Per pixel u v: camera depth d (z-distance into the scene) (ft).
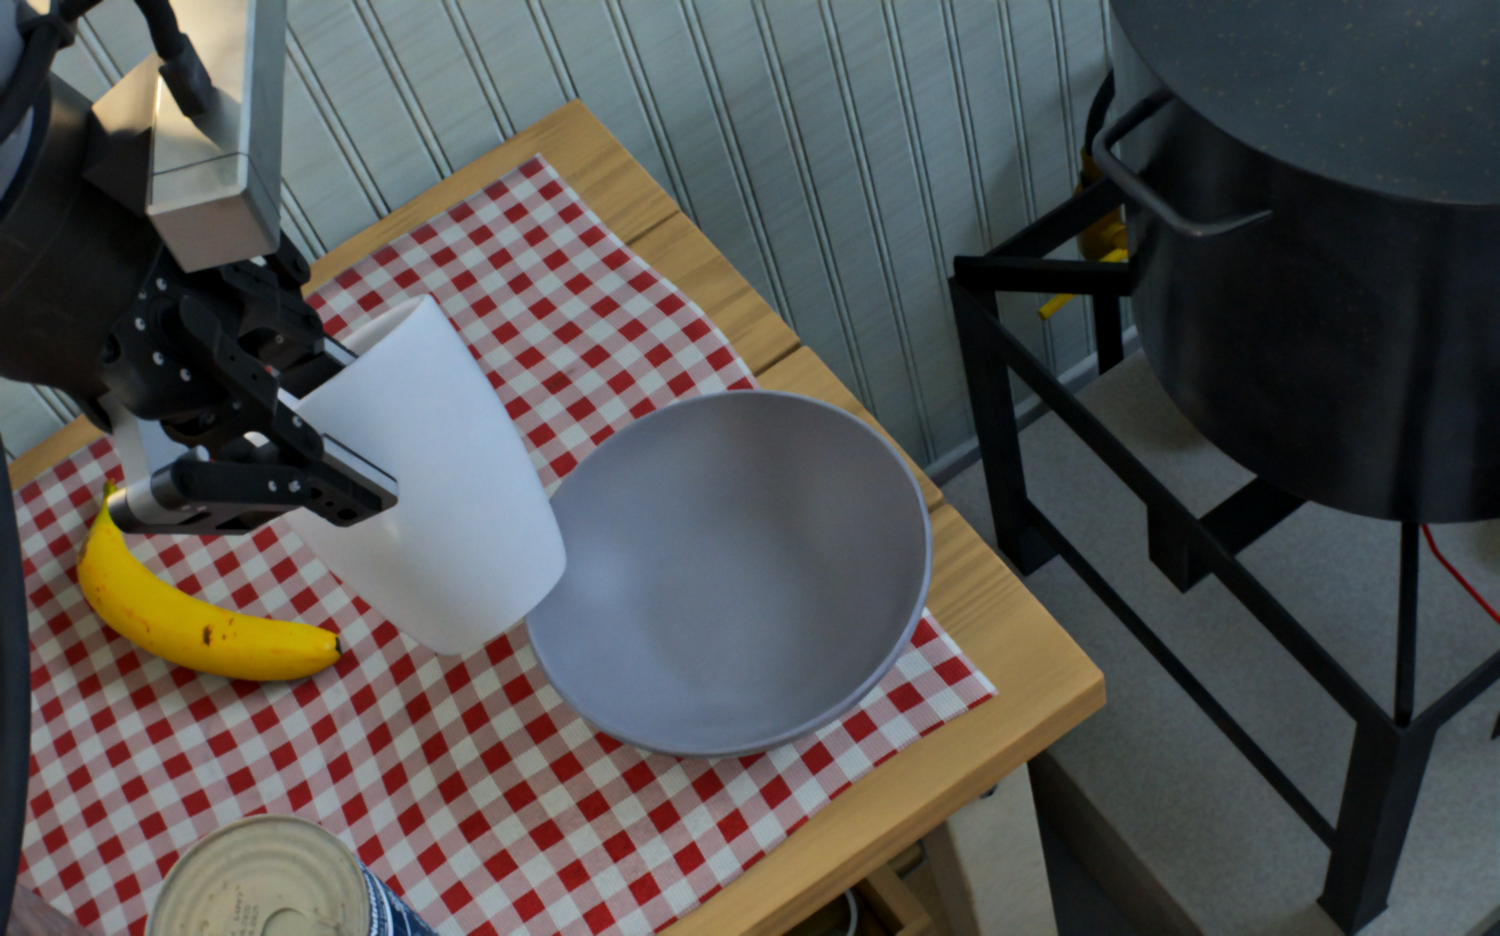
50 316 1.454
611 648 2.497
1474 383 2.581
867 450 2.499
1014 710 2.389
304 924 2.034
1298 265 2.521
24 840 2.606
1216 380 2.924
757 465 2.594
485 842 2.446
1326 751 3.880
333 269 3.103
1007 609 2.472
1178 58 2.490
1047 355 4.792
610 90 3.346
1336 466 2.868
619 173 3.075
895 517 2.462
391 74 3.047
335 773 2.556
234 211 1.337
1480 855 3.672
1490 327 2.467
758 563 2.556
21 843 0.992
